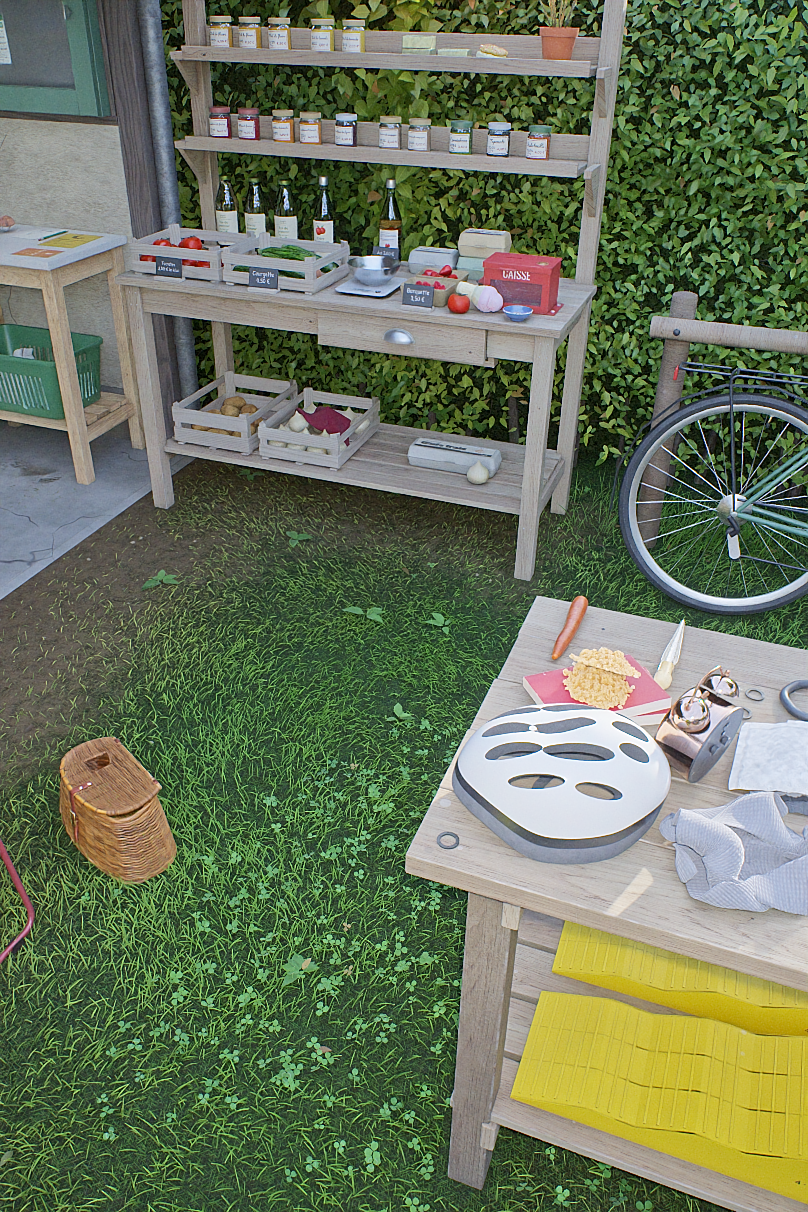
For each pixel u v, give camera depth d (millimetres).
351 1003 1870
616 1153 1424
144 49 3278
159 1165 1593
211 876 2131
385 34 3049
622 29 2805
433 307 2879
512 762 1148
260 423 3362
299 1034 1813
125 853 2178
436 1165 1615
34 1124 1653
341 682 2731
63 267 3393
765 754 1287
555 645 1522
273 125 3205
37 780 2379
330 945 1980
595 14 3124
